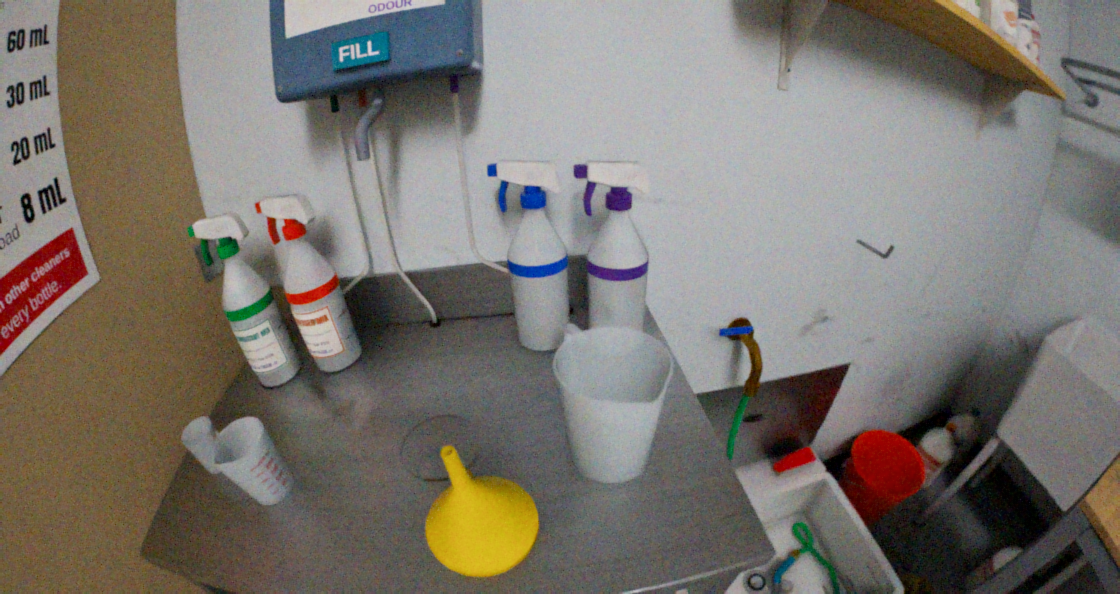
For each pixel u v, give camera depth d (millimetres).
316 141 468
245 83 382
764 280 770
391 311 625
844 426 1178
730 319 804
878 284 855
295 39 295
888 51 551
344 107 456
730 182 645
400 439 424
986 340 1207
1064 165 749
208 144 404
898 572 912
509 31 459
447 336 614
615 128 564
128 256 279
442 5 326
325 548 284
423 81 469
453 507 295
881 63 564
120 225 259
